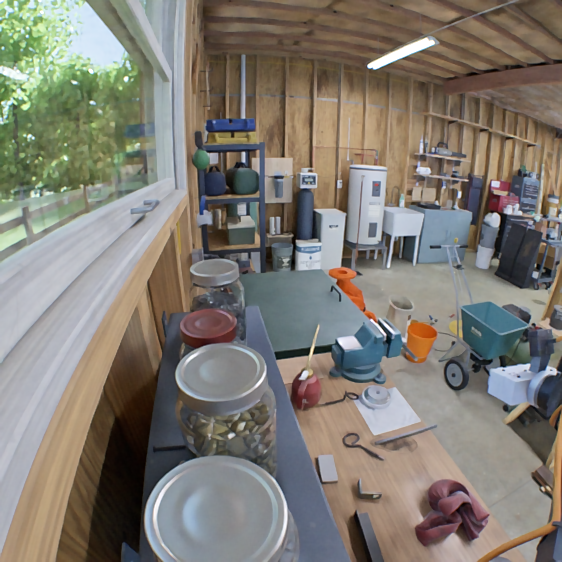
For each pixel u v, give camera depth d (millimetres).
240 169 1978
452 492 540
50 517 94
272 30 2731
